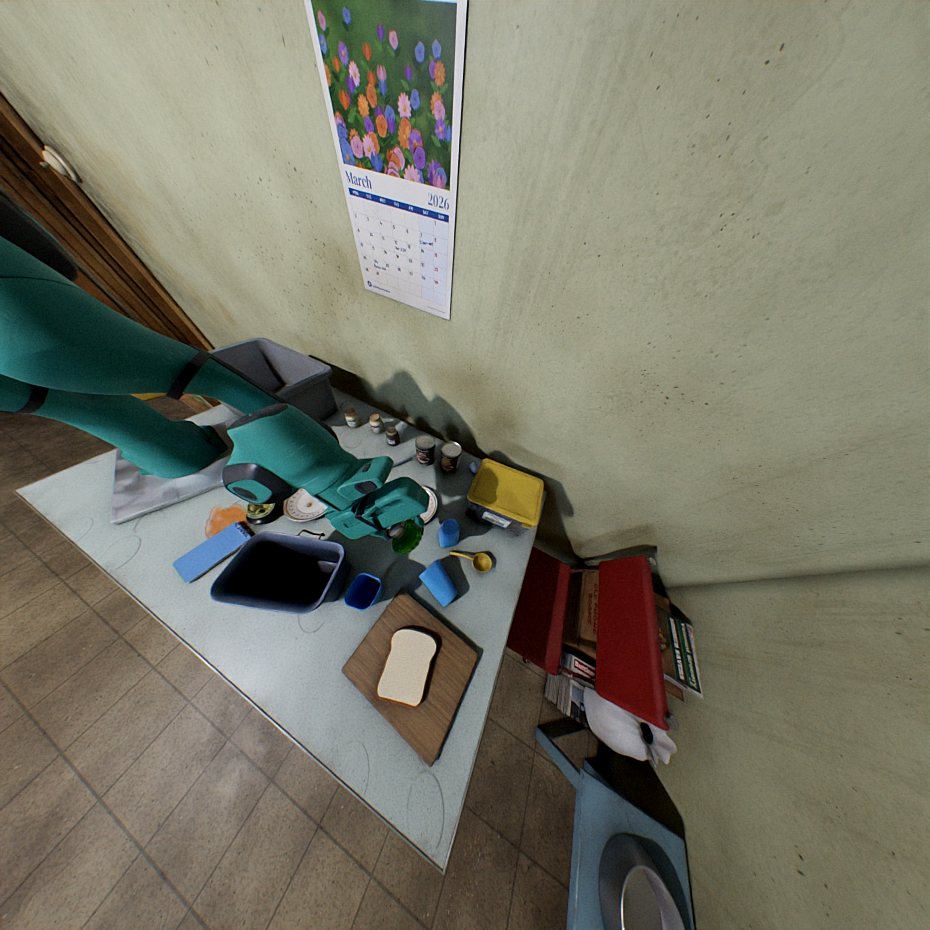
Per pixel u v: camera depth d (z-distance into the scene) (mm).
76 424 444
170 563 499
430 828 344
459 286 501
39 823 630
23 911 560
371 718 405
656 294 370
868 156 231
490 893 674
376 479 312
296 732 381
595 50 256
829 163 242
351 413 804
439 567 537
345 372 948
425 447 719
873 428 364
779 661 591
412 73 324
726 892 509
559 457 727
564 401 581
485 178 367
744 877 496
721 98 244
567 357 502
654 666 468
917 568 473
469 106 324
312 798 725
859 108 219
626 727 685
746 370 385
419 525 421
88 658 831
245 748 764
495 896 672
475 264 458
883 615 485
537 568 896
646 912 498
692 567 808
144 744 737
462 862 698
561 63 271
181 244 848
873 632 487
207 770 726
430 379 747
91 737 729
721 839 548
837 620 536
